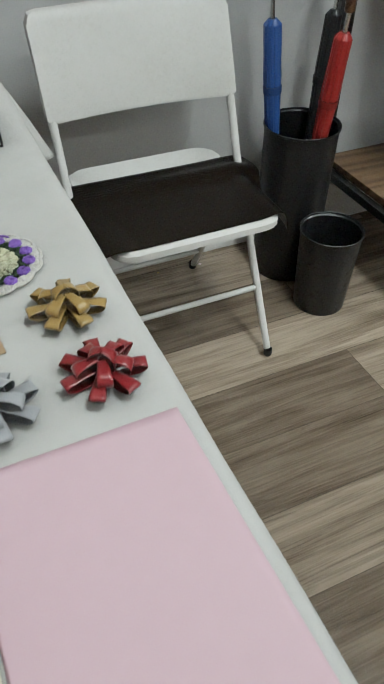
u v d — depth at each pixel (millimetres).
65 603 393
